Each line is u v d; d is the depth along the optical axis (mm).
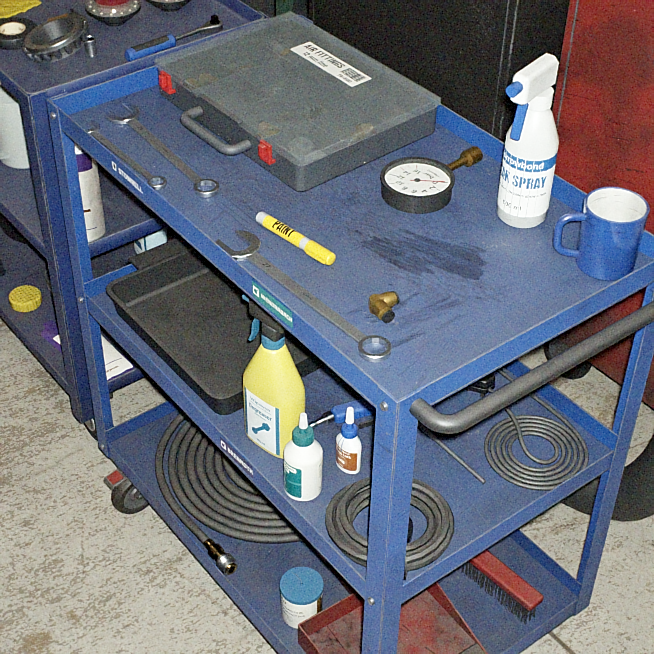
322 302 1521
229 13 2200
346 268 1585
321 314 1507
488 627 2019
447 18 2424
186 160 1774
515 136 1548
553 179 1703
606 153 2218
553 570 2095
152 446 2321
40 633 2156
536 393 1930
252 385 1756
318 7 2767
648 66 2059
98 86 1870
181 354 1981
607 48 2117
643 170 2161
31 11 2192
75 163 1925
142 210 2281
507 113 2412
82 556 2287
